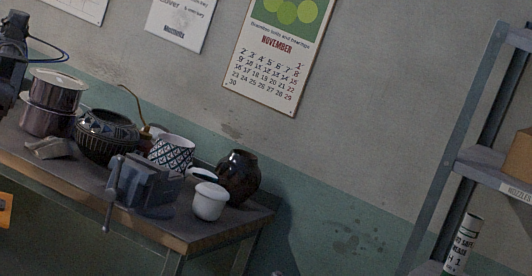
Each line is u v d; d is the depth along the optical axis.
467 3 3.259
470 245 3.042
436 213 3.370
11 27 3.066
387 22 3.363
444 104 3.322
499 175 2.929
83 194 3.156
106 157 3.368
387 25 3.364
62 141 3.327
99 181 3.258
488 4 3.235
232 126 3.611
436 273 3.244
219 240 3.230
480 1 3.244
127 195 2.979
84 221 3.882
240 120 3.597
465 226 3.034
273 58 3.518
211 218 3.222
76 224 3.897
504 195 3.281
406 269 3.004
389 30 3.363
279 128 3.545
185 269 3.742
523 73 3.218
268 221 3.540
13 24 3.054
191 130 3.673
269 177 3.579
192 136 3.674
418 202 3.389
